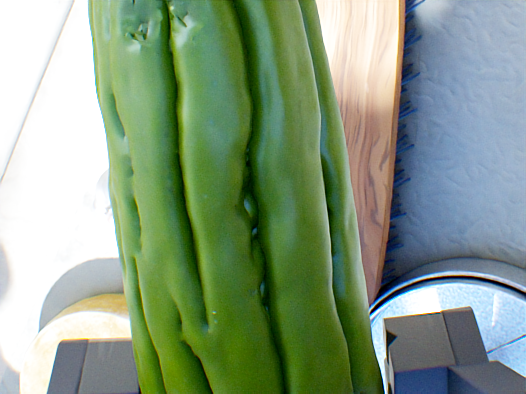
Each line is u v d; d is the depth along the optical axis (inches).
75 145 22.74
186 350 5.71
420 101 19.53
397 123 18.48
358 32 17.94
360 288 6.06
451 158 19.51
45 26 21.63
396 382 6.28
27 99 22.77
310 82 5.64
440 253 19.94
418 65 19.42
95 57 5.75
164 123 5.40
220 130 5.38
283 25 5.49
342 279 5.95
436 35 19.18
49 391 6.25
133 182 5.58
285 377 5.77
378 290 20.27
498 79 18.89
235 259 5.53
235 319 5.59
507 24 18.65
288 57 5.50
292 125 5.53
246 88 5.44
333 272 5.94
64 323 22.45
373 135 18.19
